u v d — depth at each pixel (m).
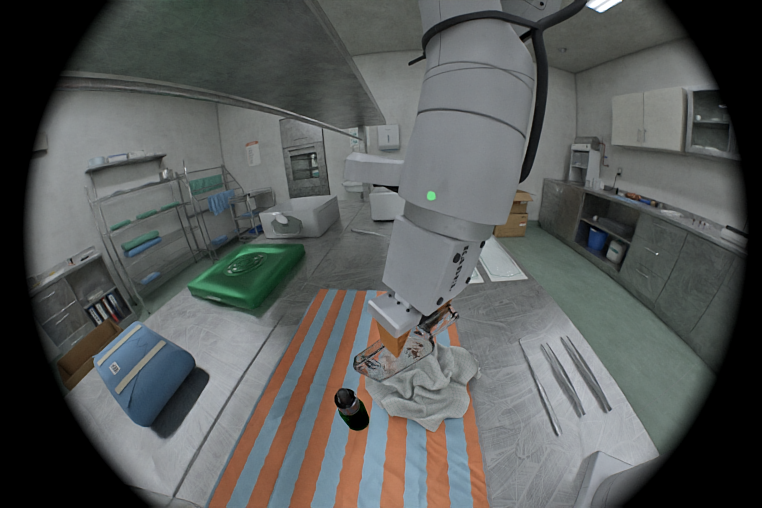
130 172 1.220
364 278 0.470
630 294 1.036
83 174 0.618
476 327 0.299
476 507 0.069
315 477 0.106
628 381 0.470
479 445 0.130
